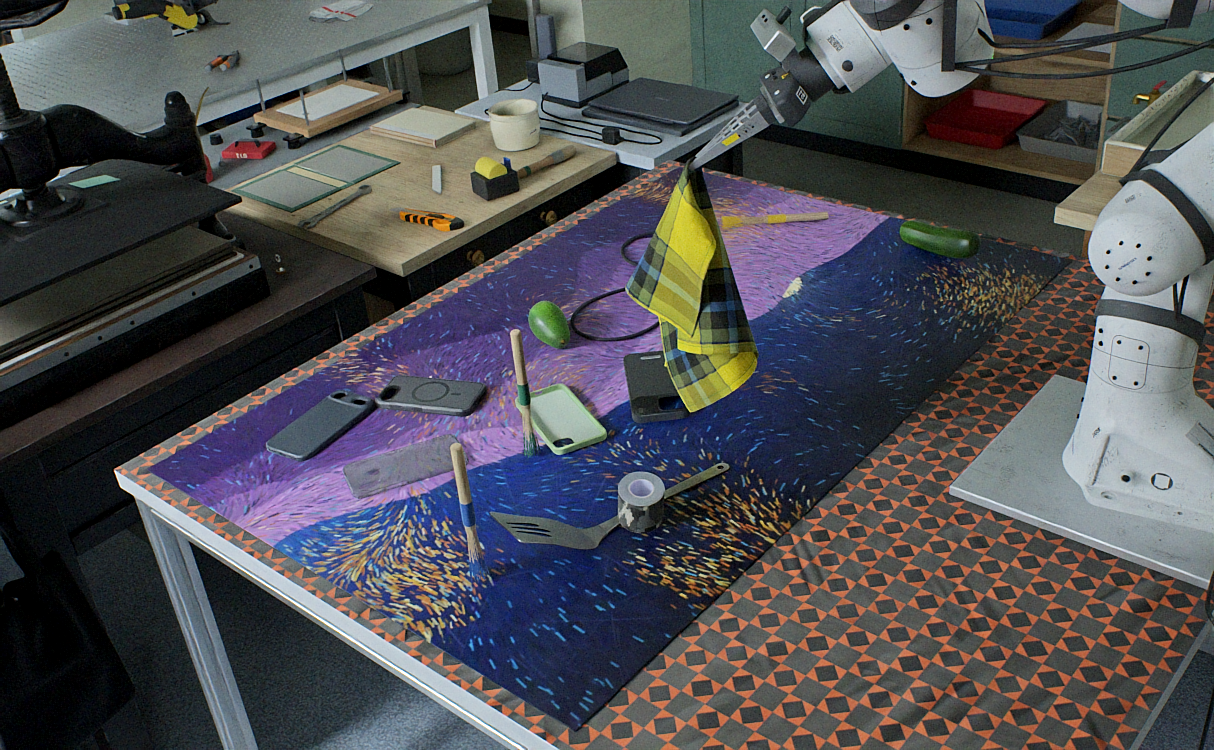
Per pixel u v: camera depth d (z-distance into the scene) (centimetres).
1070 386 167.2
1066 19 404.2
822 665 129.9
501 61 589.6
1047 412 162.6
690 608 138.7
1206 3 110.2
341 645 260.1
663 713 126.3
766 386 175.8
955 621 133.7
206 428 179.7
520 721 127.0
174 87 328.9
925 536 145.9
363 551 152.3
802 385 175.2
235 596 276.4
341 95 312.6
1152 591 134.9
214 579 282.0
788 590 140.1
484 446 169.2
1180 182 124.5
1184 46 353.0
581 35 425.9
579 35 426.6
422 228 250.7
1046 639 130.3
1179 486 141.8
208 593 278.1
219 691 193.2
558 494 158.6
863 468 158.0
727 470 159.5
